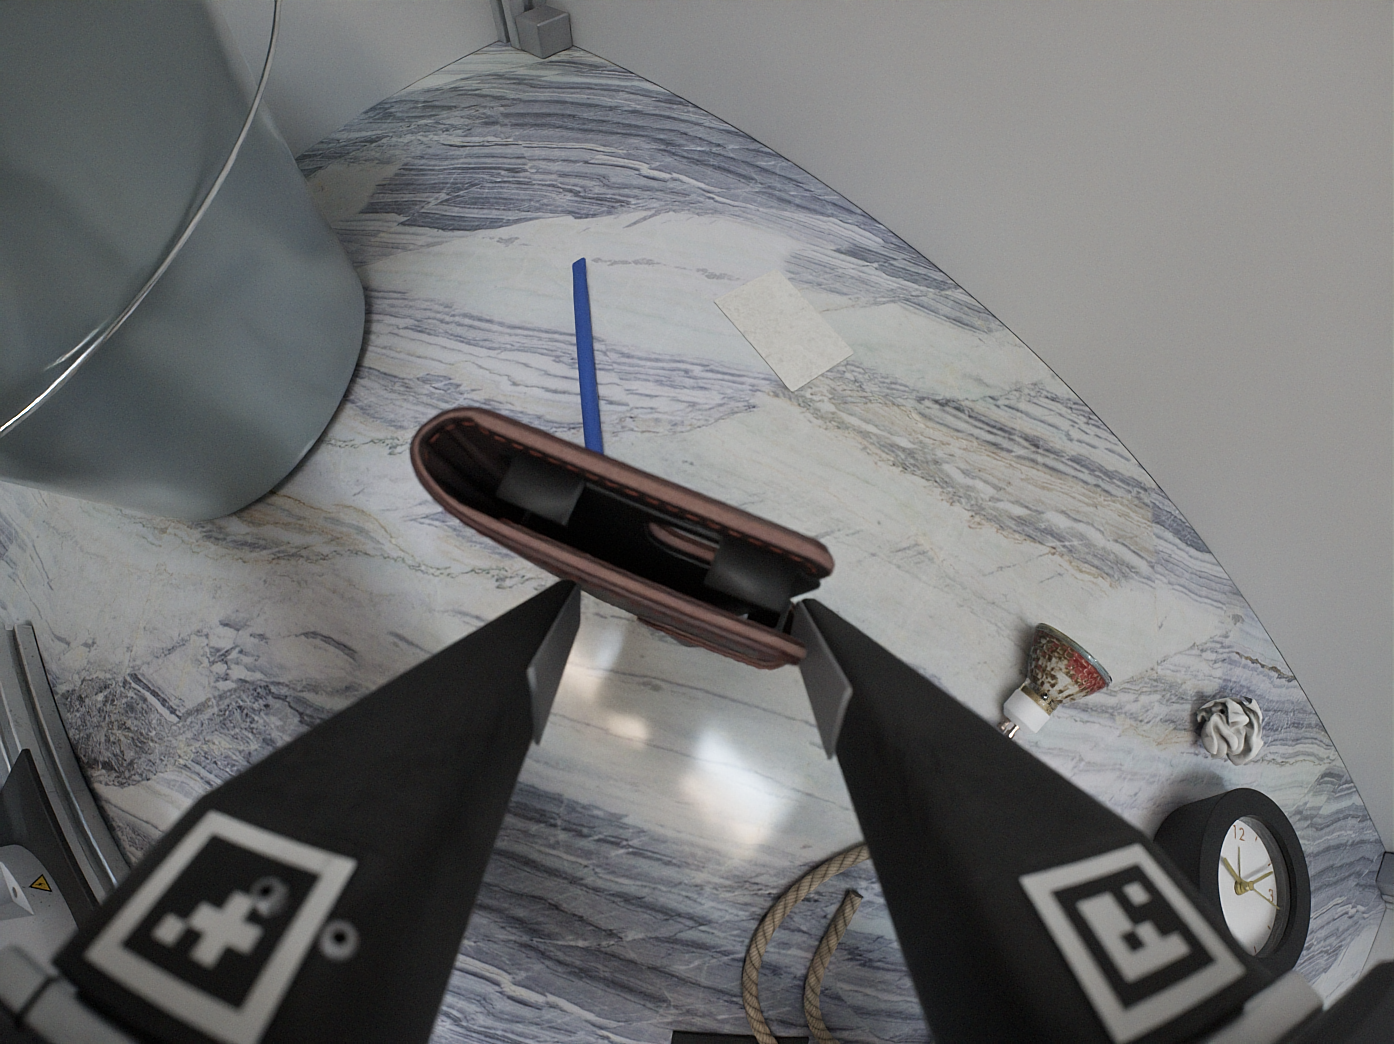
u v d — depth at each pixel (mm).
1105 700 234
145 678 185
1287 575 220
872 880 201
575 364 263
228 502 199
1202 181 147
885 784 59
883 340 285
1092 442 282
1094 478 274
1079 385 284
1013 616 244
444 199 293
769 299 285
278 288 165
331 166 301
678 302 280
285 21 211
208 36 88
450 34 323
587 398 248
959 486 263
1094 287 231
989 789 50
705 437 257
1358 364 128
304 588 215
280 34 216
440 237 283
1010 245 255
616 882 192
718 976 181
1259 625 257
